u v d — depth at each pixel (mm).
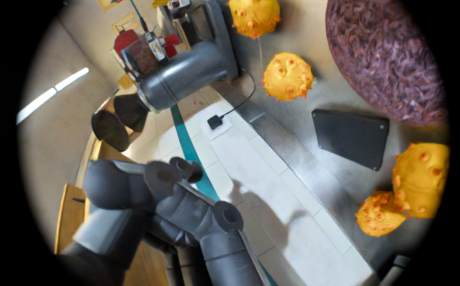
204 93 633
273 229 207
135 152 523
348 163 196
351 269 97
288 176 312
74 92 923
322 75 162
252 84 405
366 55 69
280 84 170
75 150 777
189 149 442
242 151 330
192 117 544
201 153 423
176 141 486
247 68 365
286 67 161
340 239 174
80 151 851
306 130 289
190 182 116
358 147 144
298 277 153
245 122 453
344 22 66
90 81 1345
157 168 53
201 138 461
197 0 284
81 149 877
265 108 429
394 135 84
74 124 854
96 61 1503
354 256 132
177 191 51
